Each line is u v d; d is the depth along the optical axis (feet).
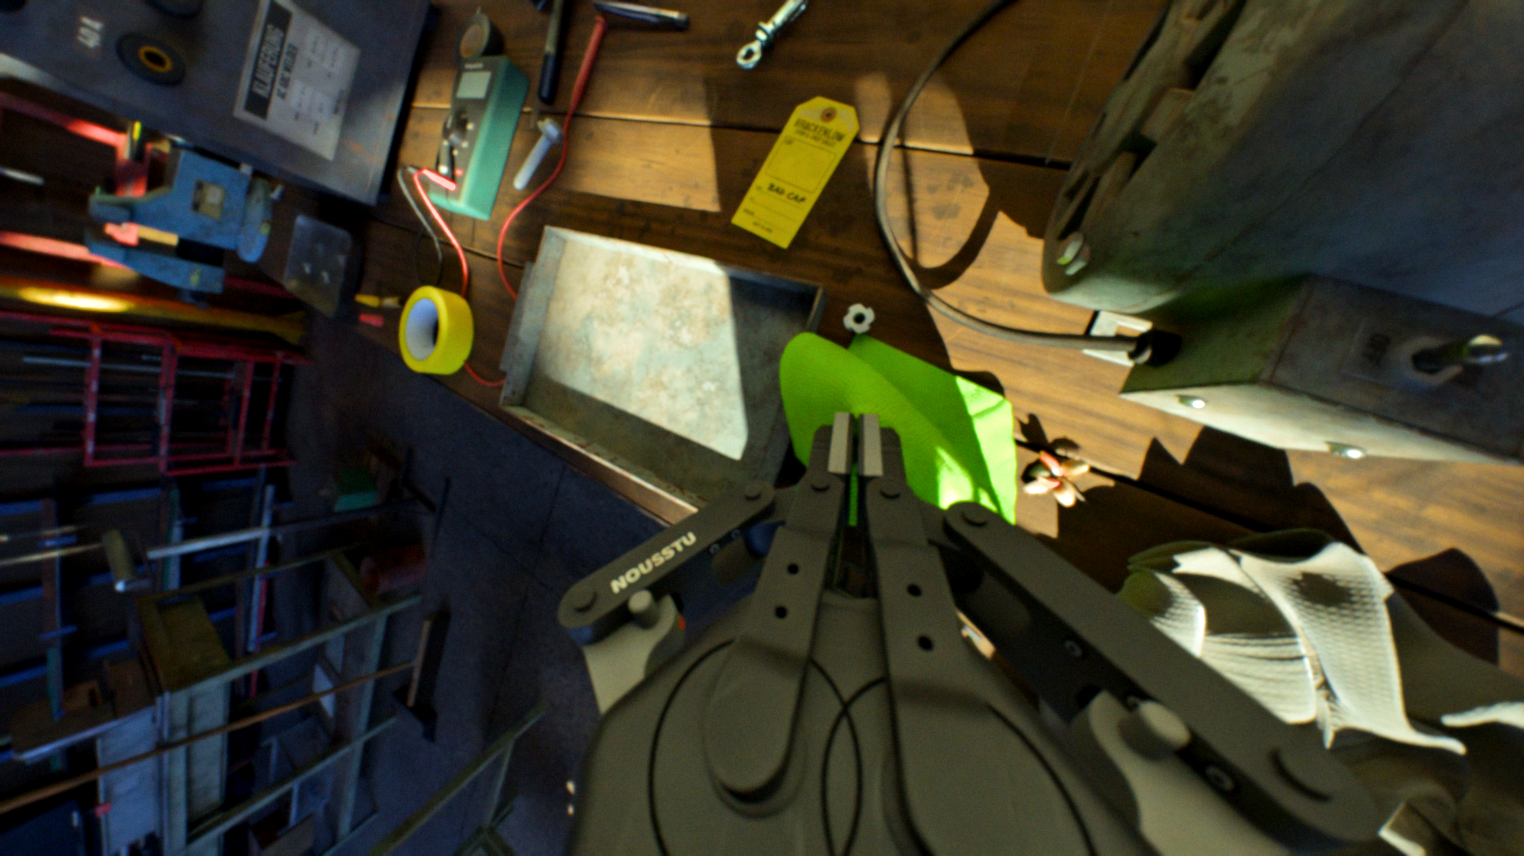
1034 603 0.200
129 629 4.491
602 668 0.221
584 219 1.172
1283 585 0.548
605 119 1.148
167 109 1.007
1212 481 0.620
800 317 0.889
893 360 0.817
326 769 6.546
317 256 1.851
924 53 0.800
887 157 0.807
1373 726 0.481
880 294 0.834
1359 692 0.477
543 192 1.246
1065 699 0.197
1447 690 0.464
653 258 1.038
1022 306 0.732
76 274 5.671
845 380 0.507
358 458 7.340
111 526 6.976
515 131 1.300
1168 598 0.574
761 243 0.943
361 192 1.508
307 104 1.270
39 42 0.783
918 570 0.207
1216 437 0.618
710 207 1.000
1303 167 0.271
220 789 4.797
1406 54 0.217
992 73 0.750
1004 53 0.742
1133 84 0.447
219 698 4.457
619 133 1.123
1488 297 0.262
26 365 5.495
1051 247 0.573
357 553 7.352
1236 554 0.584
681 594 0.269
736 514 0.290
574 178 1.192
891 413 0.453
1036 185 0.722
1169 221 0.343
